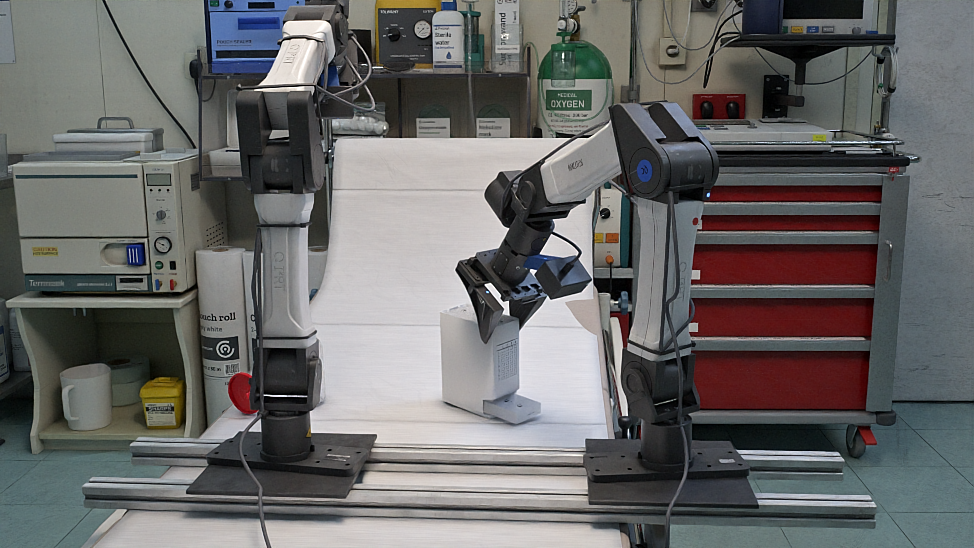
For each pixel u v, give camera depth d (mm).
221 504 1183
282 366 1220
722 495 1141
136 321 3276
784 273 2673
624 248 2691
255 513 1182
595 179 1246
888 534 2366
